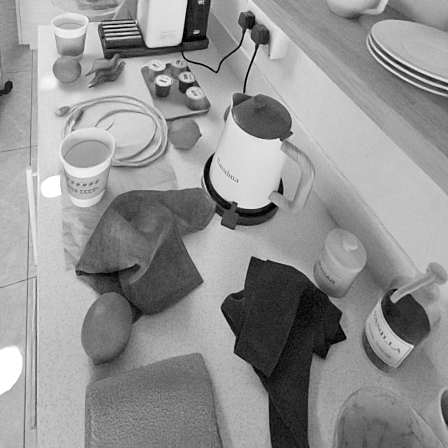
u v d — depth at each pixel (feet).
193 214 2.157
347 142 2.213
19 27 7.583
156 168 2.408
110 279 1.756
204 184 2.281
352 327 1.797
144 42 3.553
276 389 1.512
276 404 1.485
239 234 2.113
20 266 4.355
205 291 1.830
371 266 2.031
